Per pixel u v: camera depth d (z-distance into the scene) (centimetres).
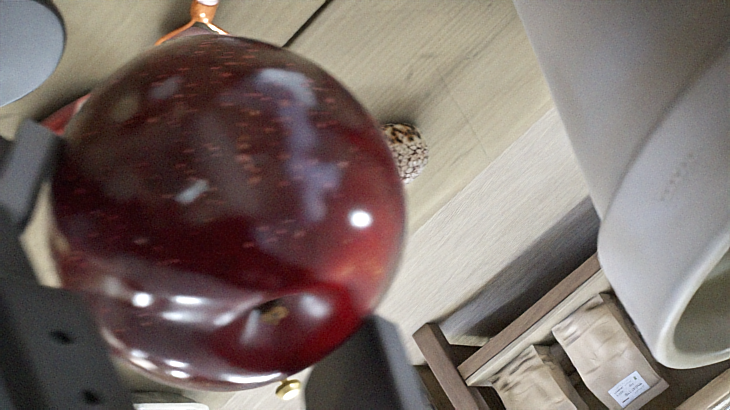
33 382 9.6
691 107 31.7
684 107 31.9
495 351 322.8
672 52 33.4
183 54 16.0
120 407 10.1
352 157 15.7
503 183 285.4
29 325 10.3
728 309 46.1
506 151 271.4
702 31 32.5
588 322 314.2
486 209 293.1
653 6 34.4
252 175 14.7
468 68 56.8
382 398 16.5
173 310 15.4
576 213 327.4
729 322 45.6
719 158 30.9
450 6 51.6
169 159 14.7
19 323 10.2
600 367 309.5
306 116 15.4
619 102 35.8
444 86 57.1
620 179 35.0
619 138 36.0
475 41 55.1
